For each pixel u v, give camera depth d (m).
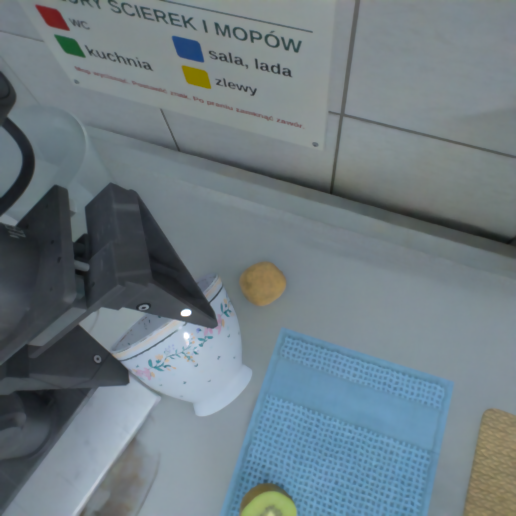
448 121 0.358
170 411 0.483
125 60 0.434
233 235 0.550
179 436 0.473
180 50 0.392
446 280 0.508
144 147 0.548
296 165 0.502
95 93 0.516
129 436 0.462
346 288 0.515
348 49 0.328
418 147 0.399
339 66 0.345
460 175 0.413
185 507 0.449
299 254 0.534
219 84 0.415
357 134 0.413
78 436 0.466
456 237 0.473
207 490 0.452
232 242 0.547
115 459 0.460
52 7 0.401
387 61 0.325
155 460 0.467
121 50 0.422
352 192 0.512
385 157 0.430
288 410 0.470
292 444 0.458
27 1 0.406
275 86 0.390
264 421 0.468
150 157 0.552
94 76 0.480
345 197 0.528
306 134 0.438
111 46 0.422
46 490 0.450
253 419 0.470
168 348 0.290
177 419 0.479
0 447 0.373
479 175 0.404
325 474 0.446
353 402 0.467
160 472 0.462
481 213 0.457
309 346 0.492
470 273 0.509
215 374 0.309
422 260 0.519
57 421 0.461
